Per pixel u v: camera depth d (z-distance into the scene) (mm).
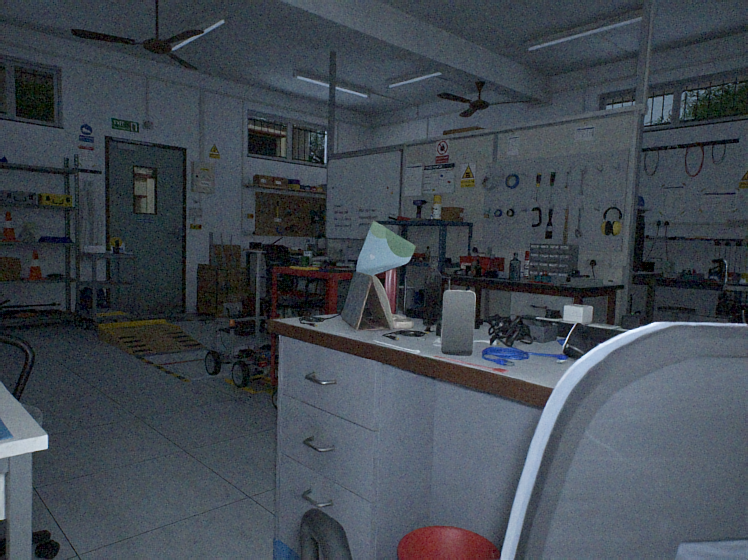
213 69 6760
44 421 2933
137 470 2362
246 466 2432
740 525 410
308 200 8198
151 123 6560
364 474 1397
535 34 5296
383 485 1402
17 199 5439
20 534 728
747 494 400
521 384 1014
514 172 4278
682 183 5556
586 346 1190
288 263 5103
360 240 5673
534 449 393
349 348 1378
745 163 5169
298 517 1621
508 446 1342
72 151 6046
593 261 3788
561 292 3440
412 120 8227
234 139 7325
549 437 380
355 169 5678
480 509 1410
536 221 4150
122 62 6320
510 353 1199
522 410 1310
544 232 4104
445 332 1218
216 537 1860
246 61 6400
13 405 843
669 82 5682
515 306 3666
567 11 4769
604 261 3758
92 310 5259
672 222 5618
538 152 4145
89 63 6082
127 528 1903
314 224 8308
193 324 6203
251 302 5628
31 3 5053
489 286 3837
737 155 5213
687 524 402
